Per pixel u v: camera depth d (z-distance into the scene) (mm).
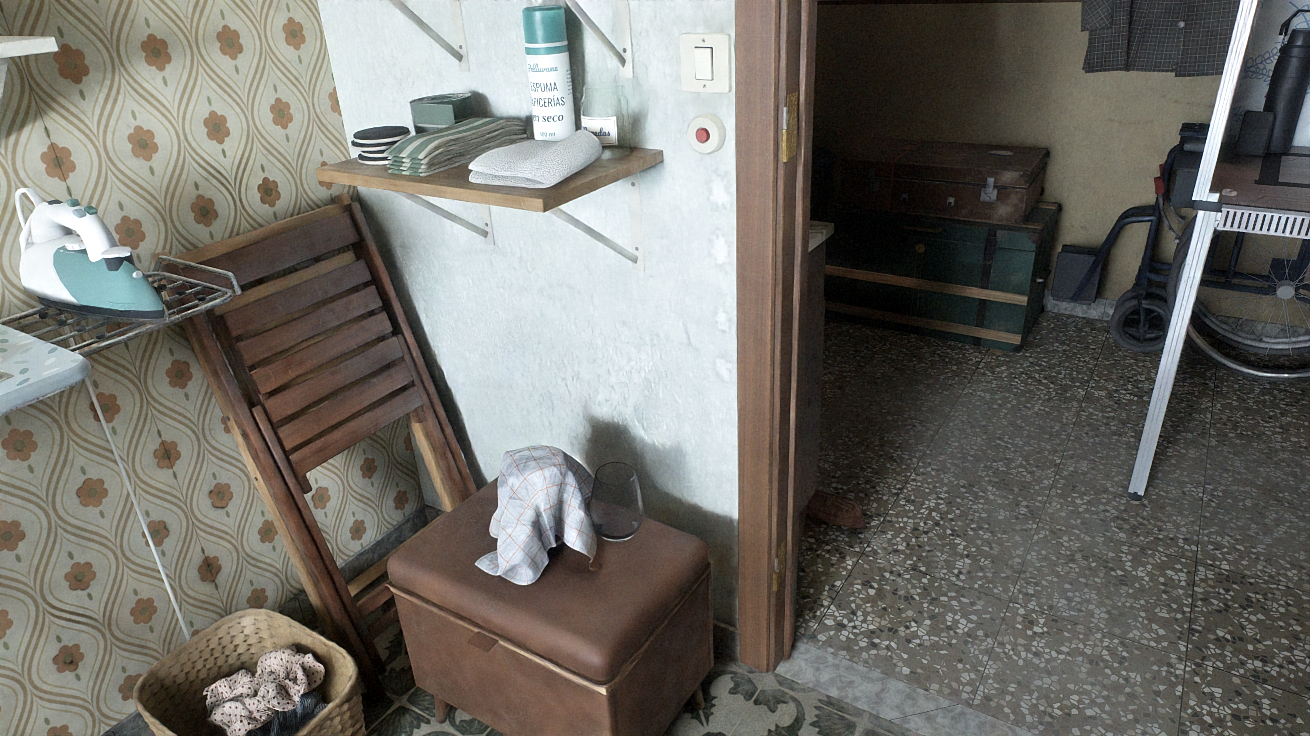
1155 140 2760
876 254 2959
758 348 1366
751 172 1243
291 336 1559
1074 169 2924
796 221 1298
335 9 1582
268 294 1565
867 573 1931
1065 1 2735
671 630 1385
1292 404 2484
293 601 1831
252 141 1548
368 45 1574
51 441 1365
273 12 1530
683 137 1295
